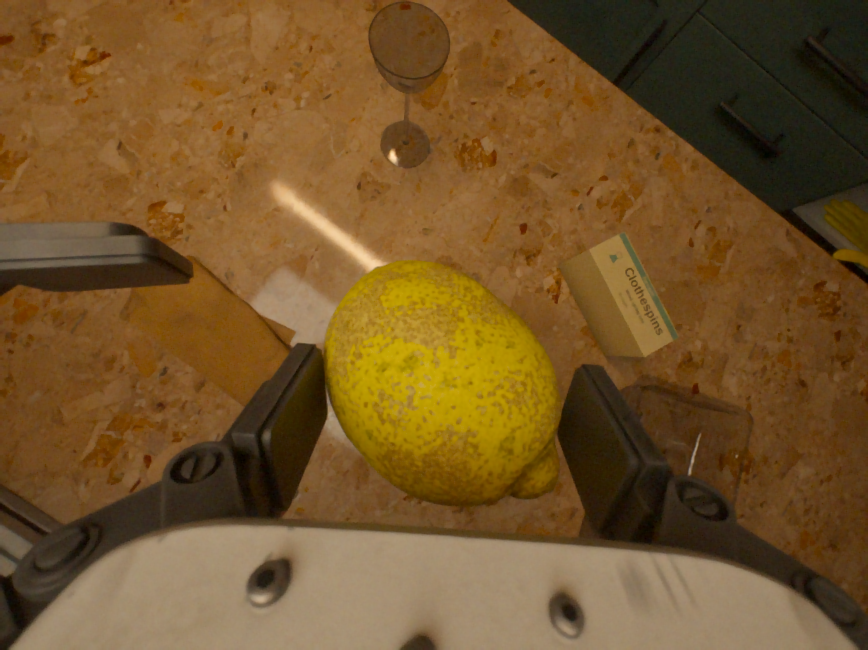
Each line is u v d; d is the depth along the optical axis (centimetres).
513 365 9.6
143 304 42.6
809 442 53.4
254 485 7.6
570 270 48.1
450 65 50.9
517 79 52.0
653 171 53.5
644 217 52.8
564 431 11.5
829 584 6.1
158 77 46.2
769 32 61.3
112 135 45.0
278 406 8.4
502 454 9.1
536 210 50.9
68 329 43.0
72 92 44.8
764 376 53.3
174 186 45.5
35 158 43.8
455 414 8.9
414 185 49.1
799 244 55.6
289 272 46.4
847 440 54.2
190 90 46.5
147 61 46.1
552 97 52.4
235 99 47.1
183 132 46.0
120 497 42.4
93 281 10.2
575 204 51.7
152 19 46.6
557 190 51.5
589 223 51.7
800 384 53.9
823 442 53.7
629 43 77.1
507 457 9.2
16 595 5.6
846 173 71.0
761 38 62.6
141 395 43.4
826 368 54.6
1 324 42.2
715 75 71.3
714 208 54.3
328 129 48.3
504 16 52.4
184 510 6.1
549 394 10.2
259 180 46.7
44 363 42.4
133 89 45.7
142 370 43.6
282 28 48.5
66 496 41.7
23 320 42.5
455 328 9.6
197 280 43.1
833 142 68.3
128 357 43.5
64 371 42.6
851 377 55.0
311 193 47.4
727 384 52.5
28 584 5.5
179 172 45.7
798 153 73.4
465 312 10.1
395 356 9.4
